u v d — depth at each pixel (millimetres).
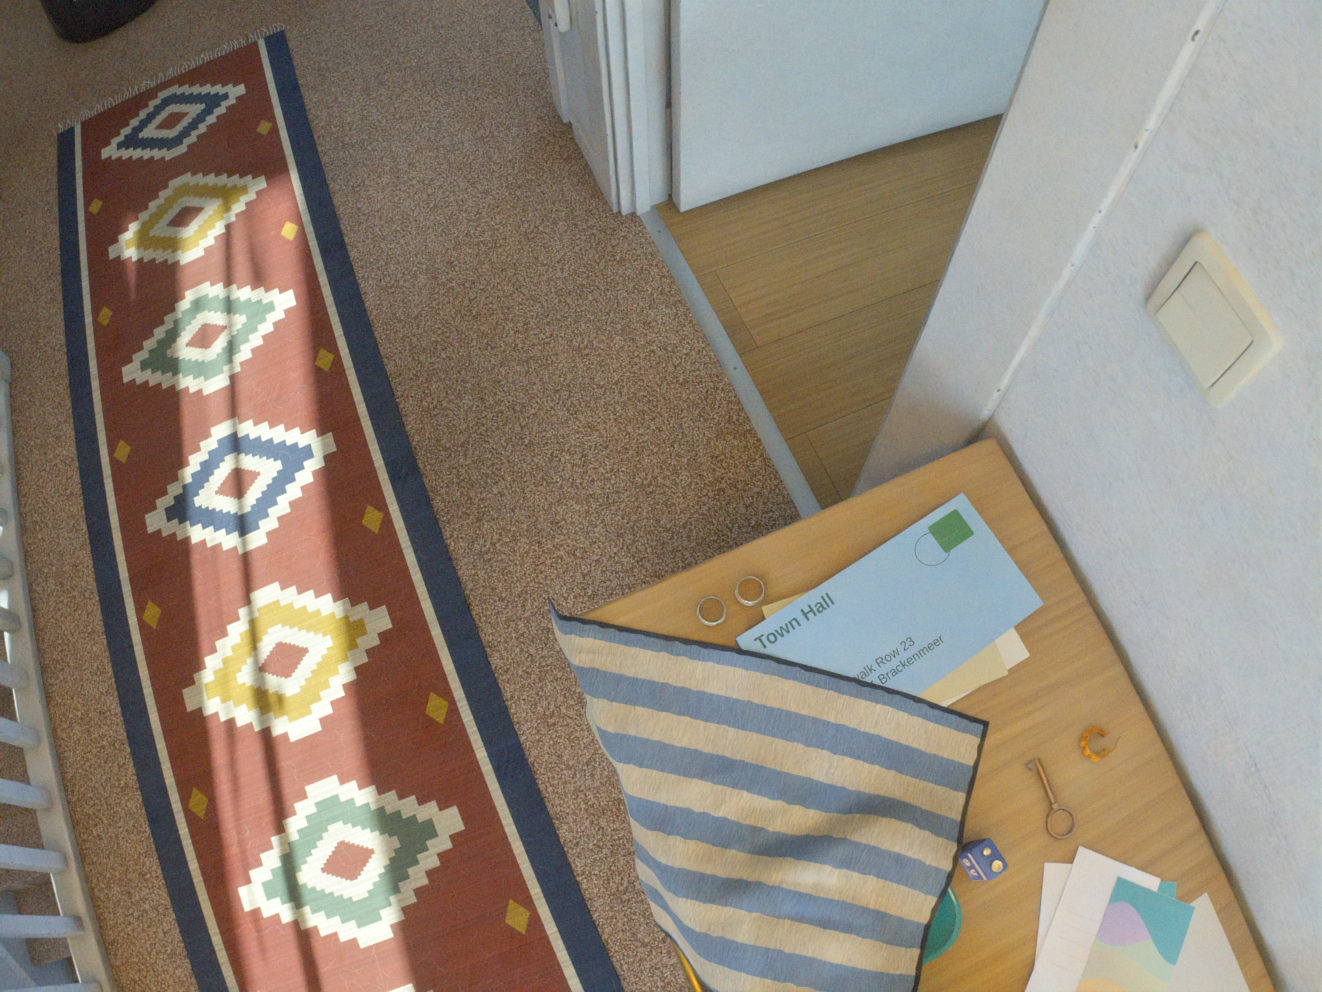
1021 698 682
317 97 2015
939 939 606
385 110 1986
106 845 1394
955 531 721
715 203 1854
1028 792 655
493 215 1855
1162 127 455
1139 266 527
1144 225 507
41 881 2249
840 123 1774
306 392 1705
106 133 2013
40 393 1734
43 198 1949
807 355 1717
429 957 1333
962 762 665
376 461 1647
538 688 1497
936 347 805
